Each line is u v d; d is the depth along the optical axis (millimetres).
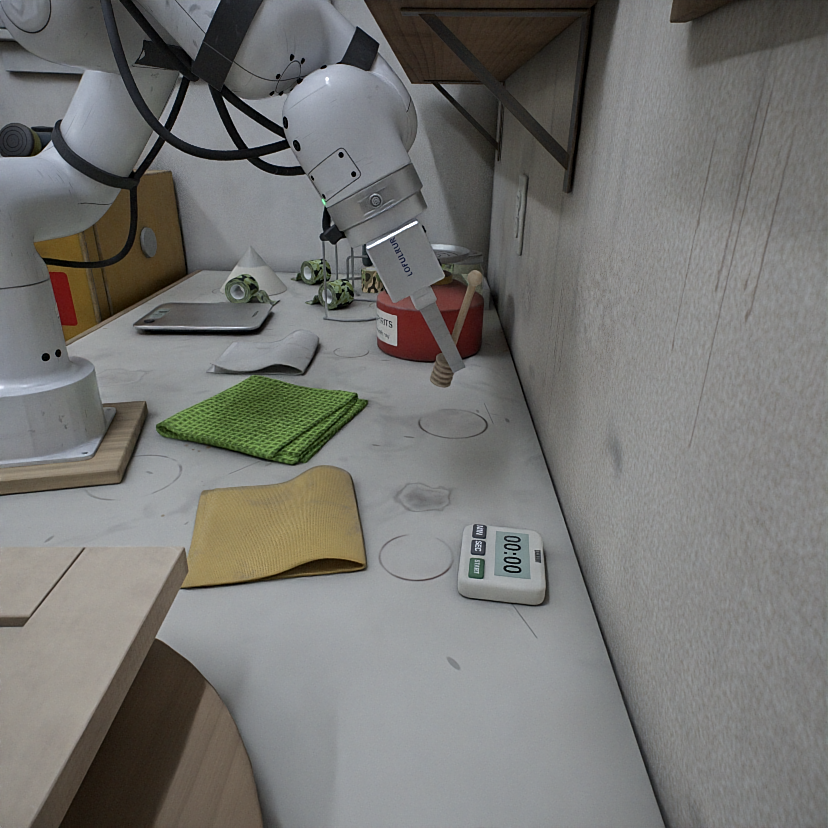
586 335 534
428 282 471
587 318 532
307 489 595
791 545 227
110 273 1241
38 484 616
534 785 348
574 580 506
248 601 479
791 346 230
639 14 424
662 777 343
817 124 220
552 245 705
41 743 250
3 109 1493
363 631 451
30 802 229
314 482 602
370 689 405
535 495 625
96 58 508
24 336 611
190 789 304
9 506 596
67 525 568
